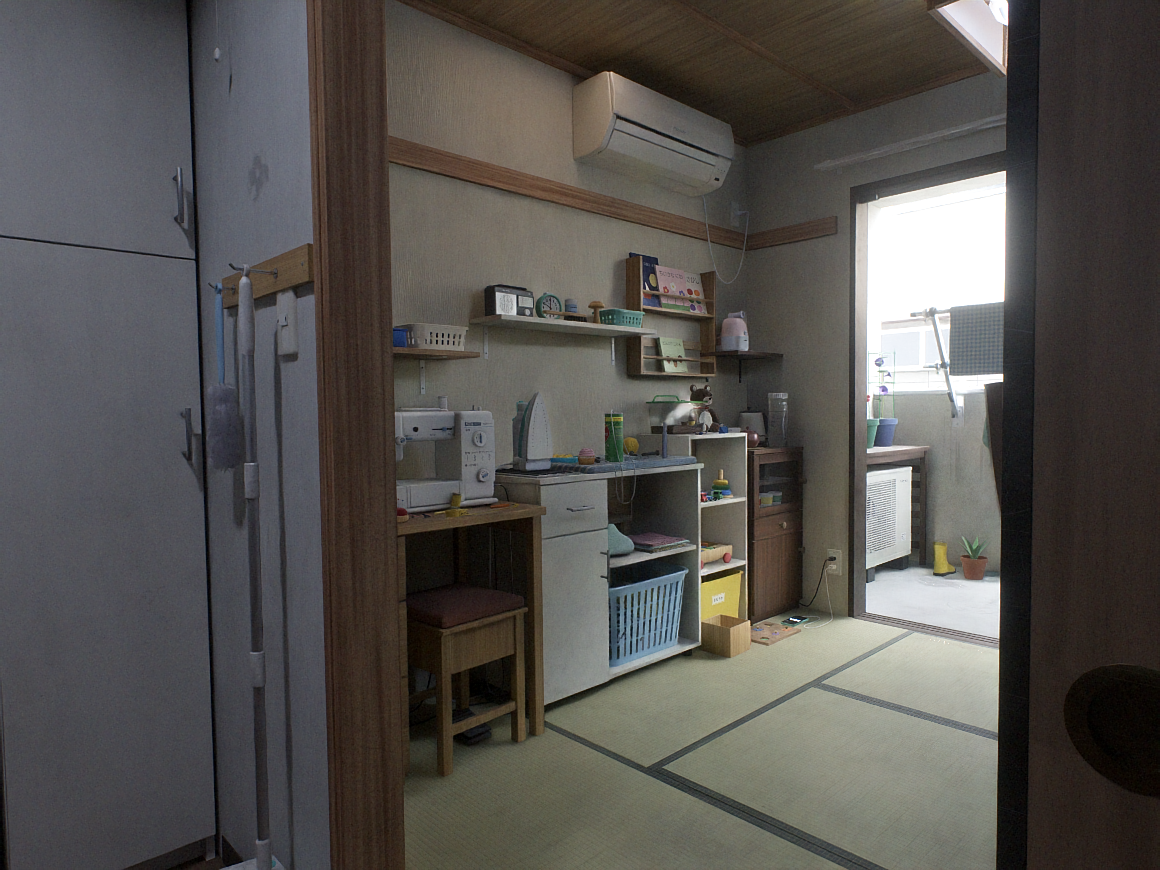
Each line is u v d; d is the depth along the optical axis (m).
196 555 1.572
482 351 2.636
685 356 3.443
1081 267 0.441
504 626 2.136
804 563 3.599
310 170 1.157
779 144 3.607
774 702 2.452
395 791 1.218
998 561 4.311
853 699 2.469
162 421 1.521
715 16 2.548
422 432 2.114
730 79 3.039
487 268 2.643
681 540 2.895
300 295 1.204
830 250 3.436
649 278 3.210
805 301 3.539
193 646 1.573
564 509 2.378
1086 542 0.444
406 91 2.401
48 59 1.374
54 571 1.400
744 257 3.757
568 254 2.914
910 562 4.613
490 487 2.250
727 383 3.680
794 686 2.590
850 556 3.421
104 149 1.439
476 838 1.692
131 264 1.476
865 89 3.150
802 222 3.534
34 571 1.378
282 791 1.349
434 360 2.499
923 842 1.656
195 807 1.583
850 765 2.015
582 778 1.962
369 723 1.182
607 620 2.530
